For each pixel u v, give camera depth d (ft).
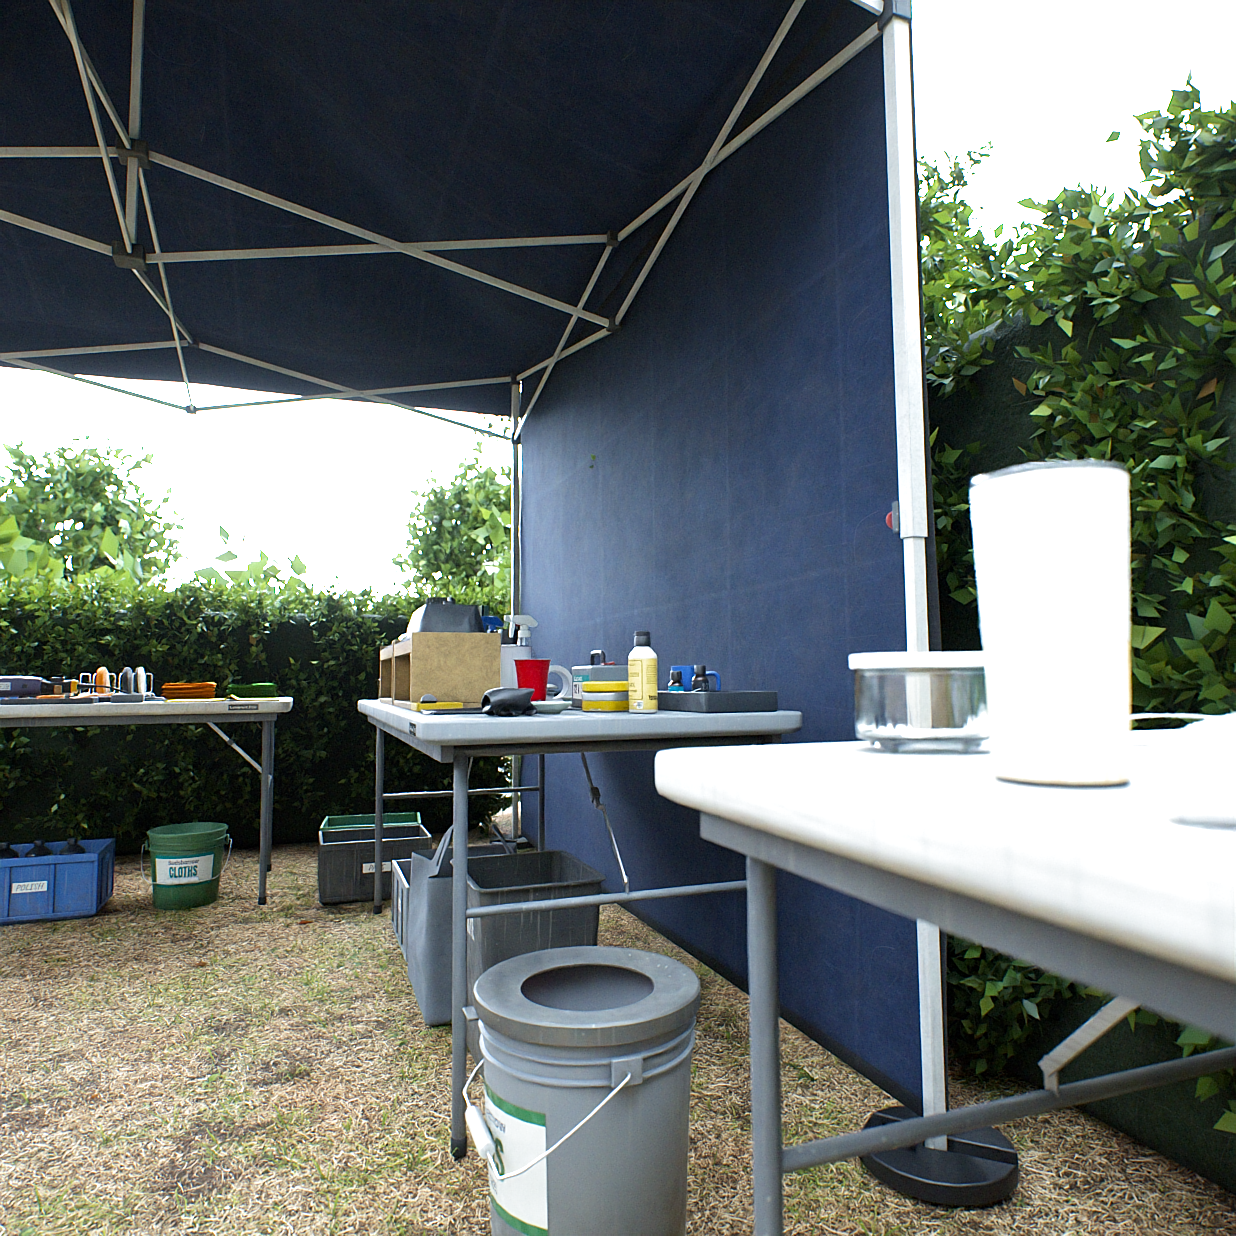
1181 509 4.467
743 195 7.102
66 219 10.511
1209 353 4.287
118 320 12.071
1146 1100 4.616
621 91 7.579
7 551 27.041
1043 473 1.642
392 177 10.233
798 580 6.180
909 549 4.884
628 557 9.452
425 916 6.972
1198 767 1.193
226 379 12.888
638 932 8.993
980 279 5.367
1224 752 1.169
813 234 6.100
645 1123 3.542
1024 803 1.439
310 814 14.012
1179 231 4.549
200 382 12.731
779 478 6.462
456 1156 4.755
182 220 10.970
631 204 9.206
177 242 11.231
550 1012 3.648
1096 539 1.621
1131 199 4.681
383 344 13.153
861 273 5.554
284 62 9.398
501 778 14.896
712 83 7.309
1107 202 4.818
